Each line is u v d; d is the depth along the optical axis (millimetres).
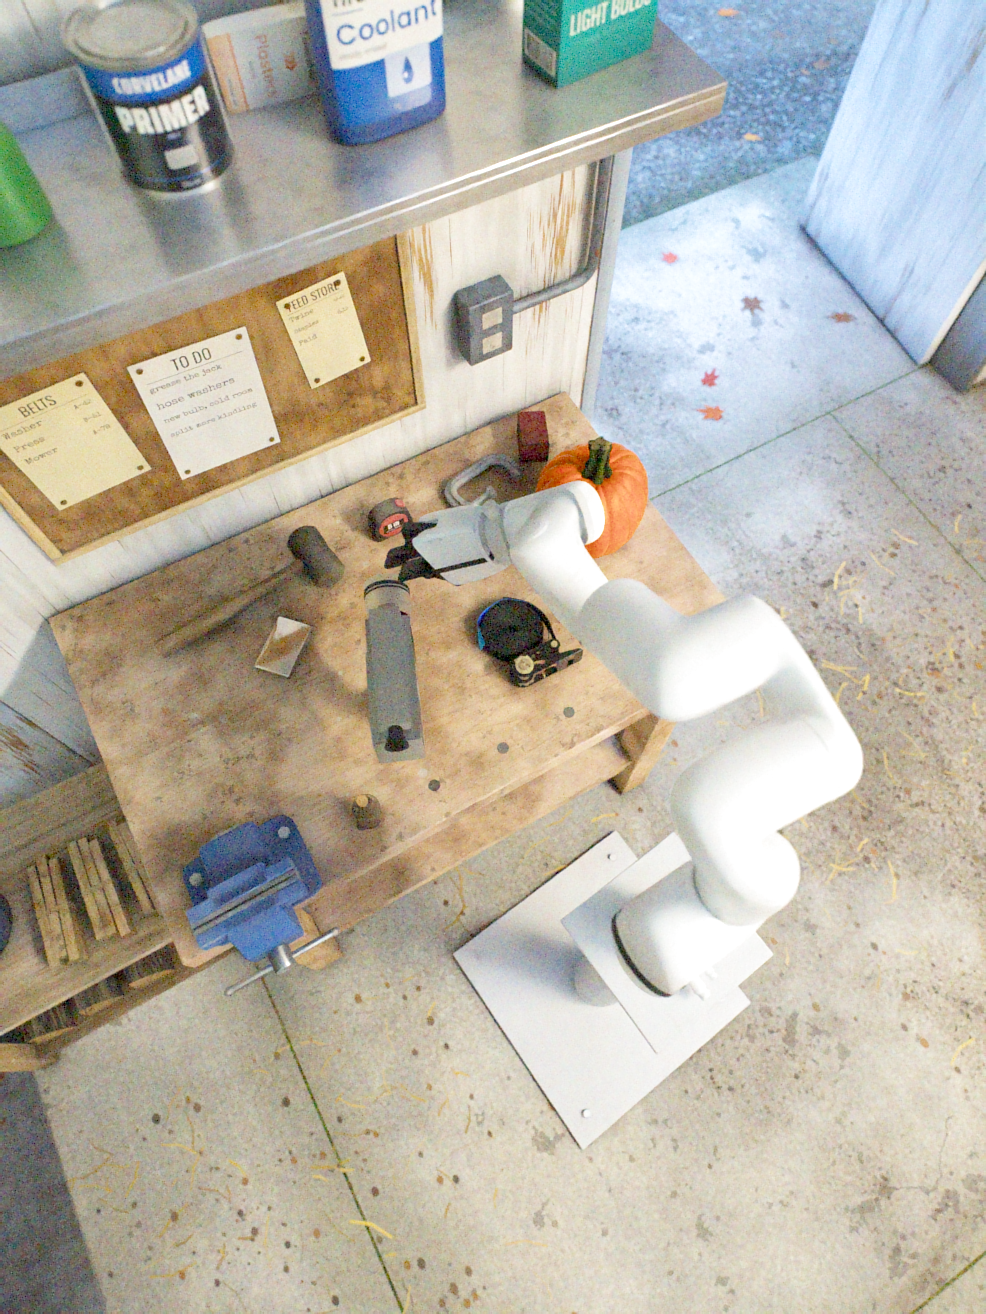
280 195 769
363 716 1310
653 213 3107
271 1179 1793
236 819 1237
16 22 743
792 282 2969
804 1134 1849
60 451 1123
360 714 1311
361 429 1391
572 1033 1914
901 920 2047
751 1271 1741
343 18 698
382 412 1389
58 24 760
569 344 1508
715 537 2508
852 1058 1915
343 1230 1757
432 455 1526
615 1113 1847
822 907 2056
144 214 755
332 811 1245
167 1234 1748
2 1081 1858
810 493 2583
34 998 1523
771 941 2019
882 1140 1847
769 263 3007
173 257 733
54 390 1045
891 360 2822
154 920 1584
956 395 2762
